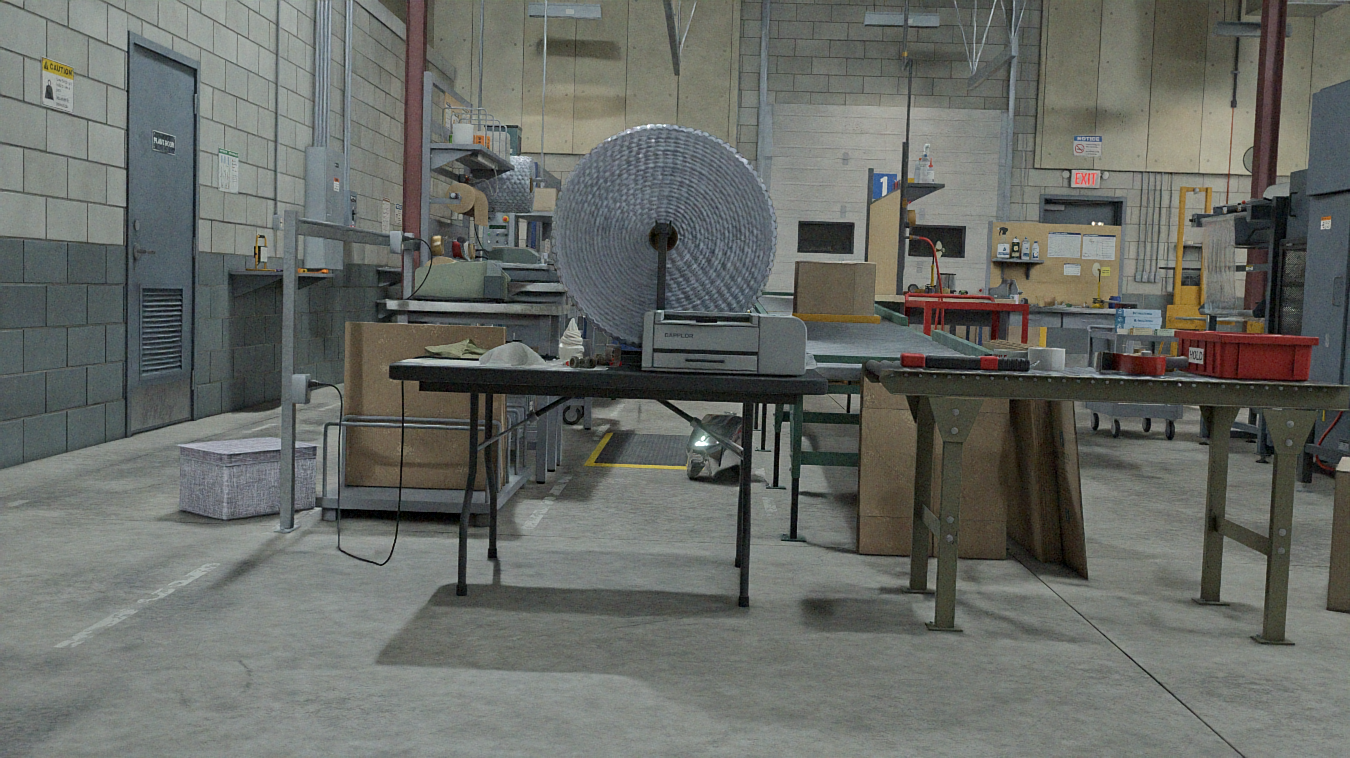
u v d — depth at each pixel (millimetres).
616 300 3966
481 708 2749
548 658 3134
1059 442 4379
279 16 9182
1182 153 15253
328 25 10263
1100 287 11413
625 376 3588
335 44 10624
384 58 12205
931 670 3141
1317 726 2815
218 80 8152
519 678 2967
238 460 4764
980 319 8244
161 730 2553
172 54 7419
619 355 3797
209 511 4793
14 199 5817
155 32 7214
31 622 3300
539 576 4013
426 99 6333
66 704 2687
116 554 4124
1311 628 3682
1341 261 6065
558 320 6215
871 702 2878
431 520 4892
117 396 6905
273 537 4475
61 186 6233
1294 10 13493
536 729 2631
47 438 6183
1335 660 3352
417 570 4040
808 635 3425
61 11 6175
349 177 10961
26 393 5977
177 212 7610
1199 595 4055
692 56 15351
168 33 7397
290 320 4554
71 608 3449
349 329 5022
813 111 15314
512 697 2829
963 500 4509
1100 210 15558
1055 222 15583
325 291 10588
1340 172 6047
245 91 8626
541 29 15382
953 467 3501
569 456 6862
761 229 3939
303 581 3843
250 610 3490
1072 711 2862
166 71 7389
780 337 3584
